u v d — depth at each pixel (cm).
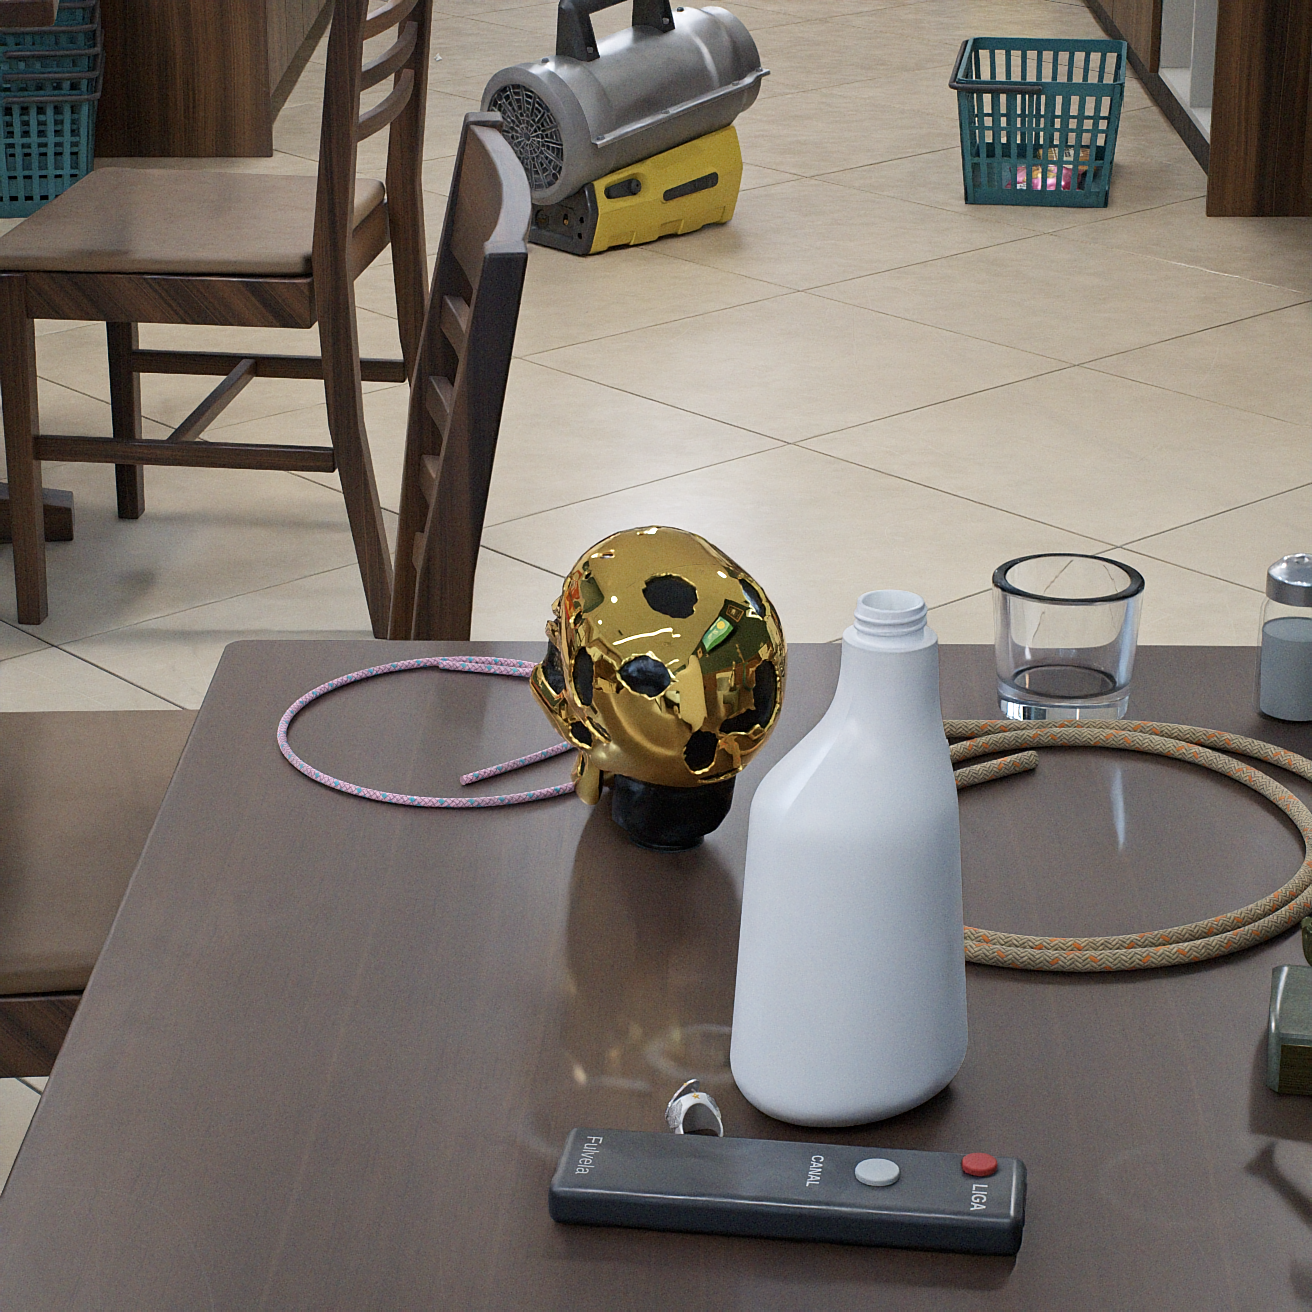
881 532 425.6
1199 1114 126.4
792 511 433.7
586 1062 130.5
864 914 121.5
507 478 447.3
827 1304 113.8
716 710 142.6
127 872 217.0
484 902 144.4
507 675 170.1
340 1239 117.9
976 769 156.2
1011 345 509.8
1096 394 484.6
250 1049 131.5
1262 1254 116.9
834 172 625.4
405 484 236.6
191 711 243.7
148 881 146.5
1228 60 580.0
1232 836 150.9
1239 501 437.3
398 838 150.8
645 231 567.6
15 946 206.6
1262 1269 115.9
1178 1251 117.1
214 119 634.9
